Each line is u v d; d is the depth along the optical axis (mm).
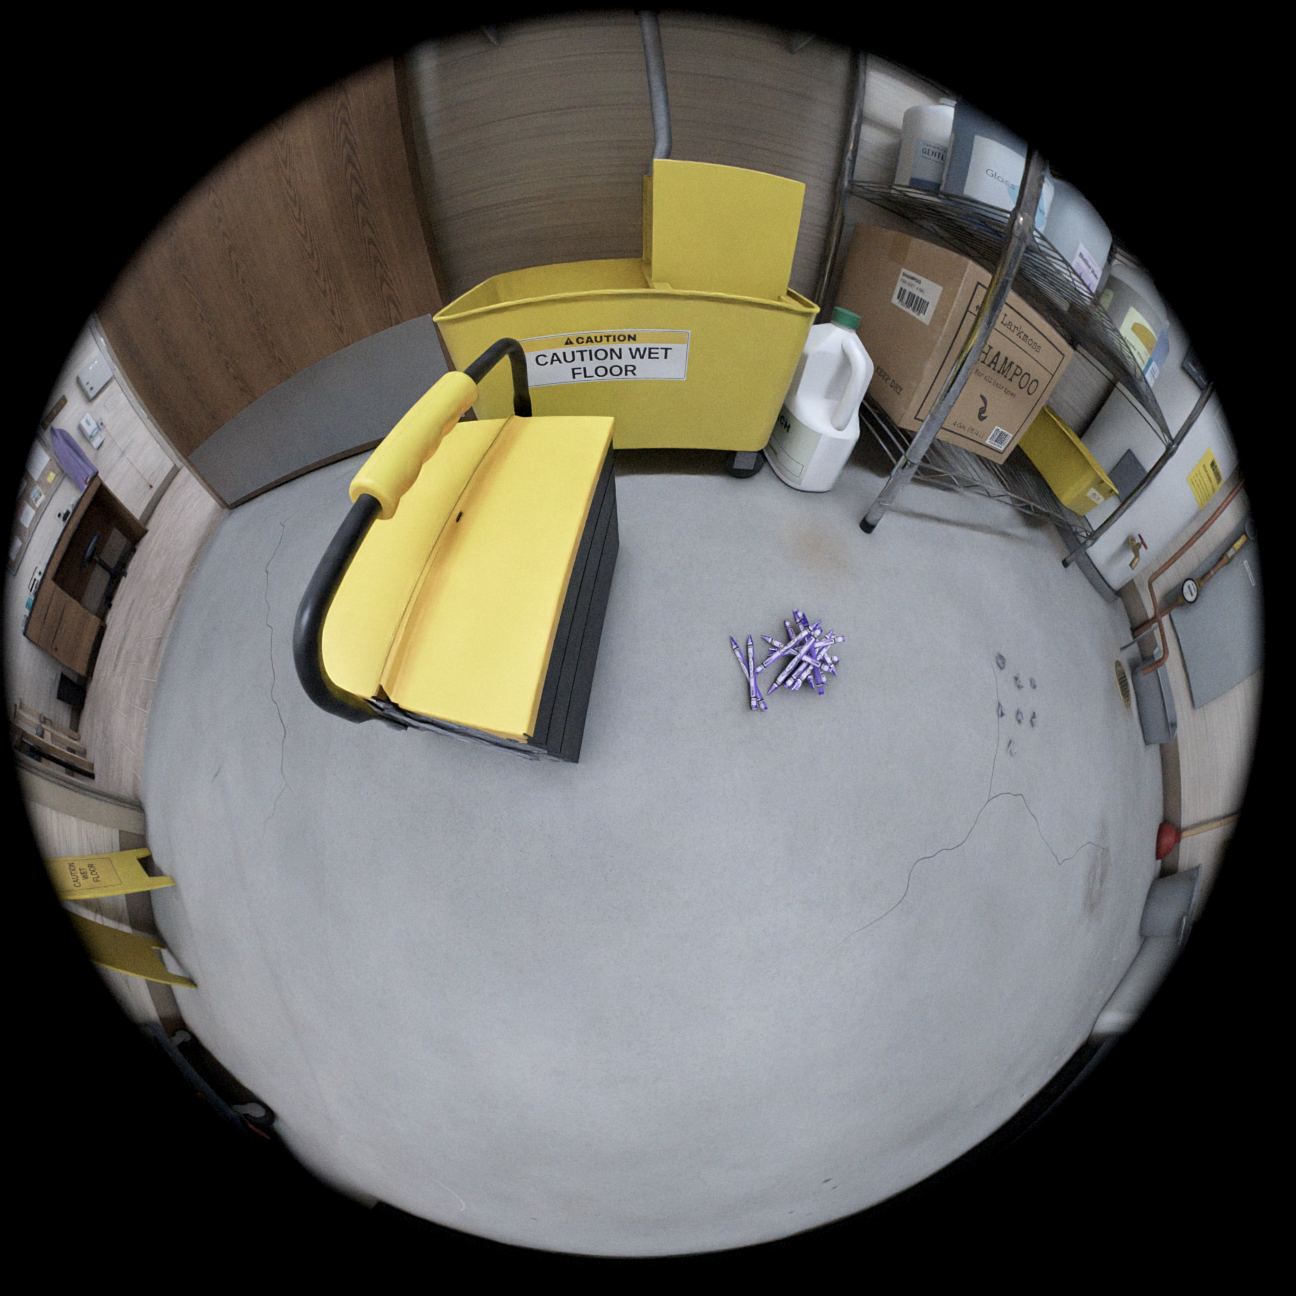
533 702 199
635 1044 232
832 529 519
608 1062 218
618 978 274
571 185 277
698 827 348
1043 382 224
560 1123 156
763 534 510
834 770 367
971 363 209
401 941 275
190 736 351
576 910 310
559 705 271
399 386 524
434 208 259
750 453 502
